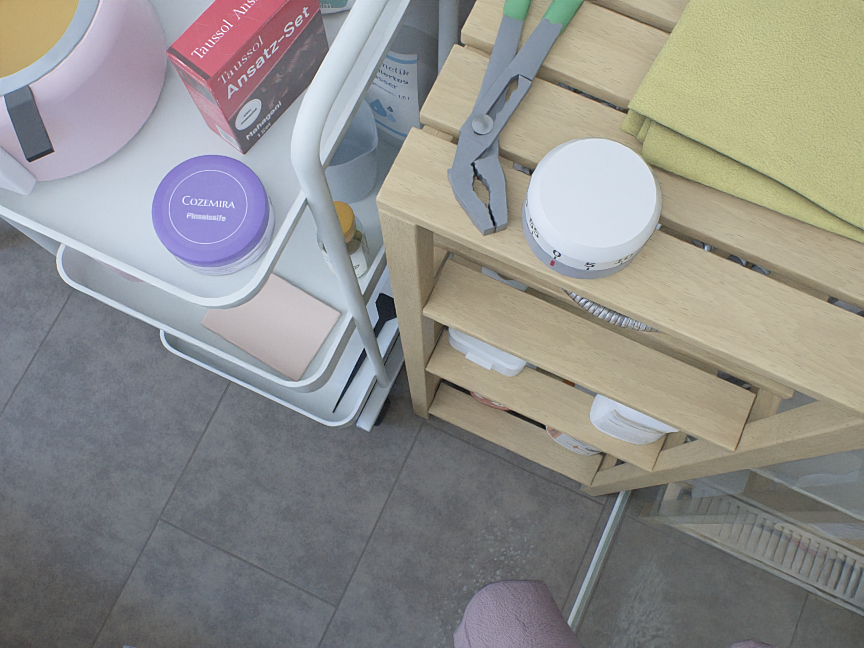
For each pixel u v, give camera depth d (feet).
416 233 1.544
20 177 1.649
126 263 1.661
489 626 2.212
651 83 1.456
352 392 3.857
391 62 2.440
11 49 1.692
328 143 1.715
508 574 4.081
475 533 4.128
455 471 4.199
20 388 4.316
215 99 1.557
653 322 1.414
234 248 1.637
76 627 4.042
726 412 2.025
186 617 4.048
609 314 2.040
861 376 1.381
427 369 2.858
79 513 4.167
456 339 2.726
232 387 4.307
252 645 4.016
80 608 4.062
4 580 4.095
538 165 1.357
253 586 4.079
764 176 1.428
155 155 1.794
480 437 4.237
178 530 4.143
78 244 1.669
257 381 3.872
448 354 2.867
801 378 1.381
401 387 4.300
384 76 2.558
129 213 1.764
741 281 1.421
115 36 1.543
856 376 1.381
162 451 4.234
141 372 4.330
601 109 1.497
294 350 2.805
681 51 1.469
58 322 4.396
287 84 1.739
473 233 1.445
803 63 1.466
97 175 1.785
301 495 4.178
